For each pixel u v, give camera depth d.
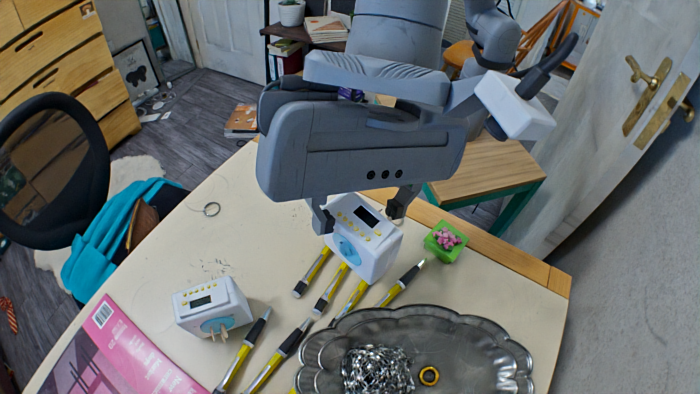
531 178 0.666
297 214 0.434
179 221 0.412
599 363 0.367
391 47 0.183
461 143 0.280
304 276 0.363
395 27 0.178
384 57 0.187
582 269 0.600
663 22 0.300
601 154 0.493
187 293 0.279
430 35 0.185
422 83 0.156
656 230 0.366
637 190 0.473
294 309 0.350
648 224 0.397
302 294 0.362
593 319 0.458
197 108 1.804
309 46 1.508
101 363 0.264
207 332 0.296
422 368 0.310
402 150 0.251
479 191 0.626
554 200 0.714
